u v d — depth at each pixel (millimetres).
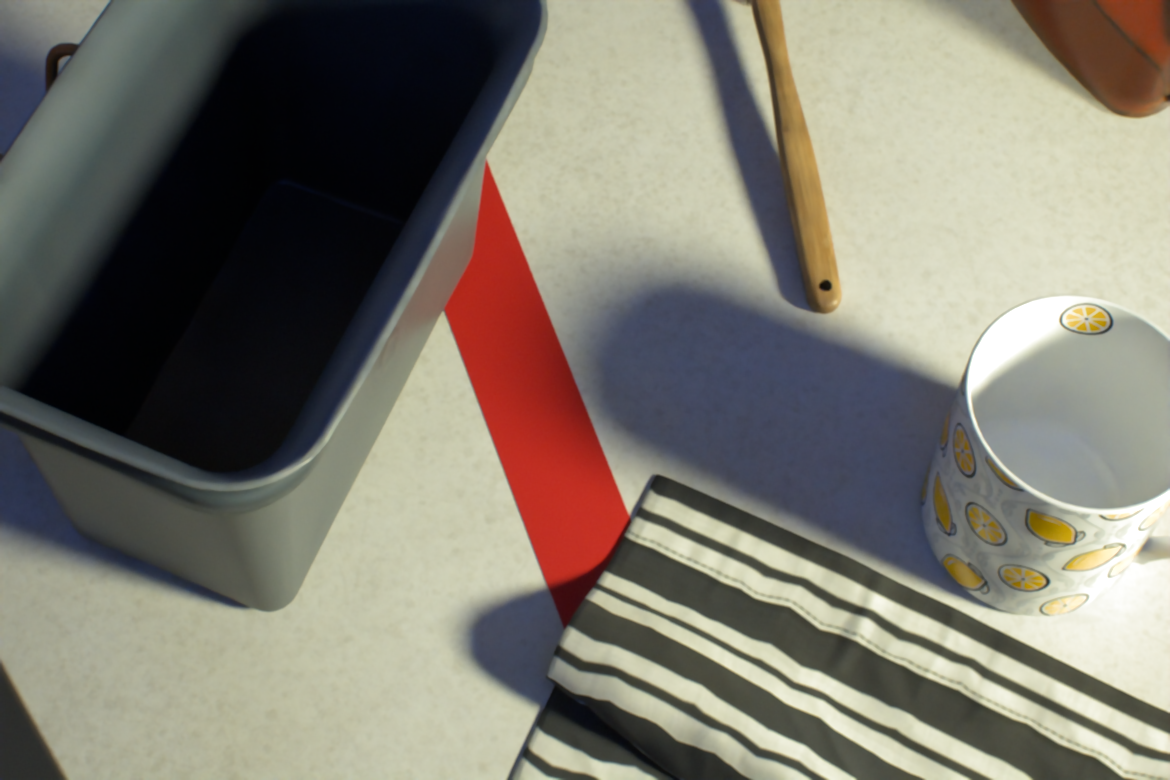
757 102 823
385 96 726
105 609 701
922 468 745
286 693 690
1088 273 791
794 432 750
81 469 643
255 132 758
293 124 760
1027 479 740
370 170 761
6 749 310
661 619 699
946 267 789
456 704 691
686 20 842
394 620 705
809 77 830
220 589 694
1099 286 788
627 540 723
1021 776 685
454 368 755
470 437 741
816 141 815
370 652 699
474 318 766
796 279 782
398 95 723
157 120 678
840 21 846
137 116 665
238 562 656
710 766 671
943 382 763
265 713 686
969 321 777
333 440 668
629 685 673
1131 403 712
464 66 700
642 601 705
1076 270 791
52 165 632
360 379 590
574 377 756
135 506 658
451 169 632
